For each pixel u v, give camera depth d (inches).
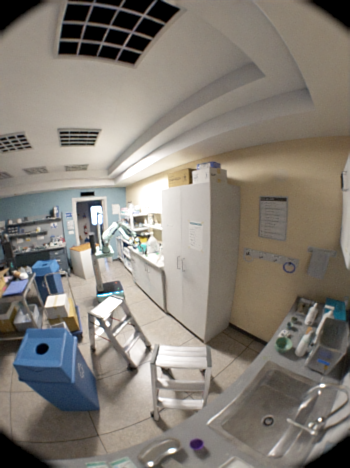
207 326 66.72
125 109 50.44
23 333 45.84
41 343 28.44
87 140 71.53
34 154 68.18
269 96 29.95
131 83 34.72
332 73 7.98
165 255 86.73
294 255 49.94
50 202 140.67
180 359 34.28
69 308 69.34
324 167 35.39
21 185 105.24
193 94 43.03
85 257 140.14
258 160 57.14
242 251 70.87
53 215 143.88
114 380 44.15
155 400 29.03
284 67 16.66
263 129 40.58
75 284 128.13
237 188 65.46
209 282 61.73
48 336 31.95
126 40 16.56
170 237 80.25
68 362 27.13
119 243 185.89
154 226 123.80
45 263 93.93
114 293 104.16
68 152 83.82
